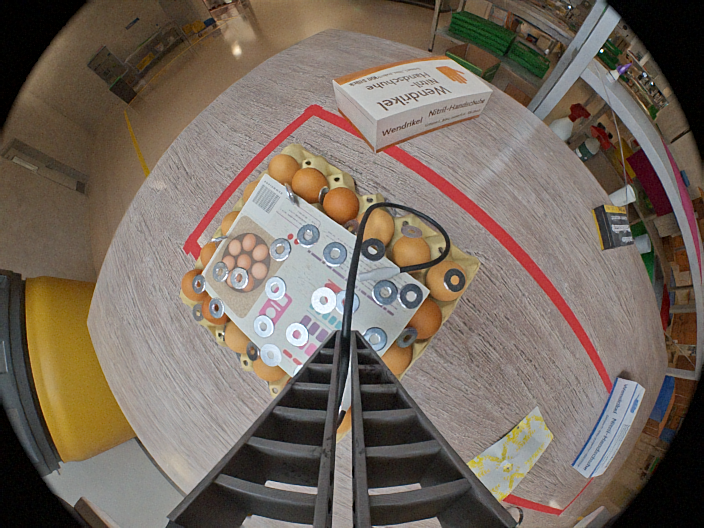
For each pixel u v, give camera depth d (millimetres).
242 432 236
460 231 250
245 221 205
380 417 50
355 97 220
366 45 339
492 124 271
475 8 1098
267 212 203
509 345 219
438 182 263
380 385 66
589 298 205
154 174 341
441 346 231
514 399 203
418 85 216
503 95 281
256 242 202
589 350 189
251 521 195
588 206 226
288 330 184
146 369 269
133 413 258
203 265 221
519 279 231
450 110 235
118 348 286
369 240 189
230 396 247
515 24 994
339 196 205
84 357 322
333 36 363
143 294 292
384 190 269
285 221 201
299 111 310
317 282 190
